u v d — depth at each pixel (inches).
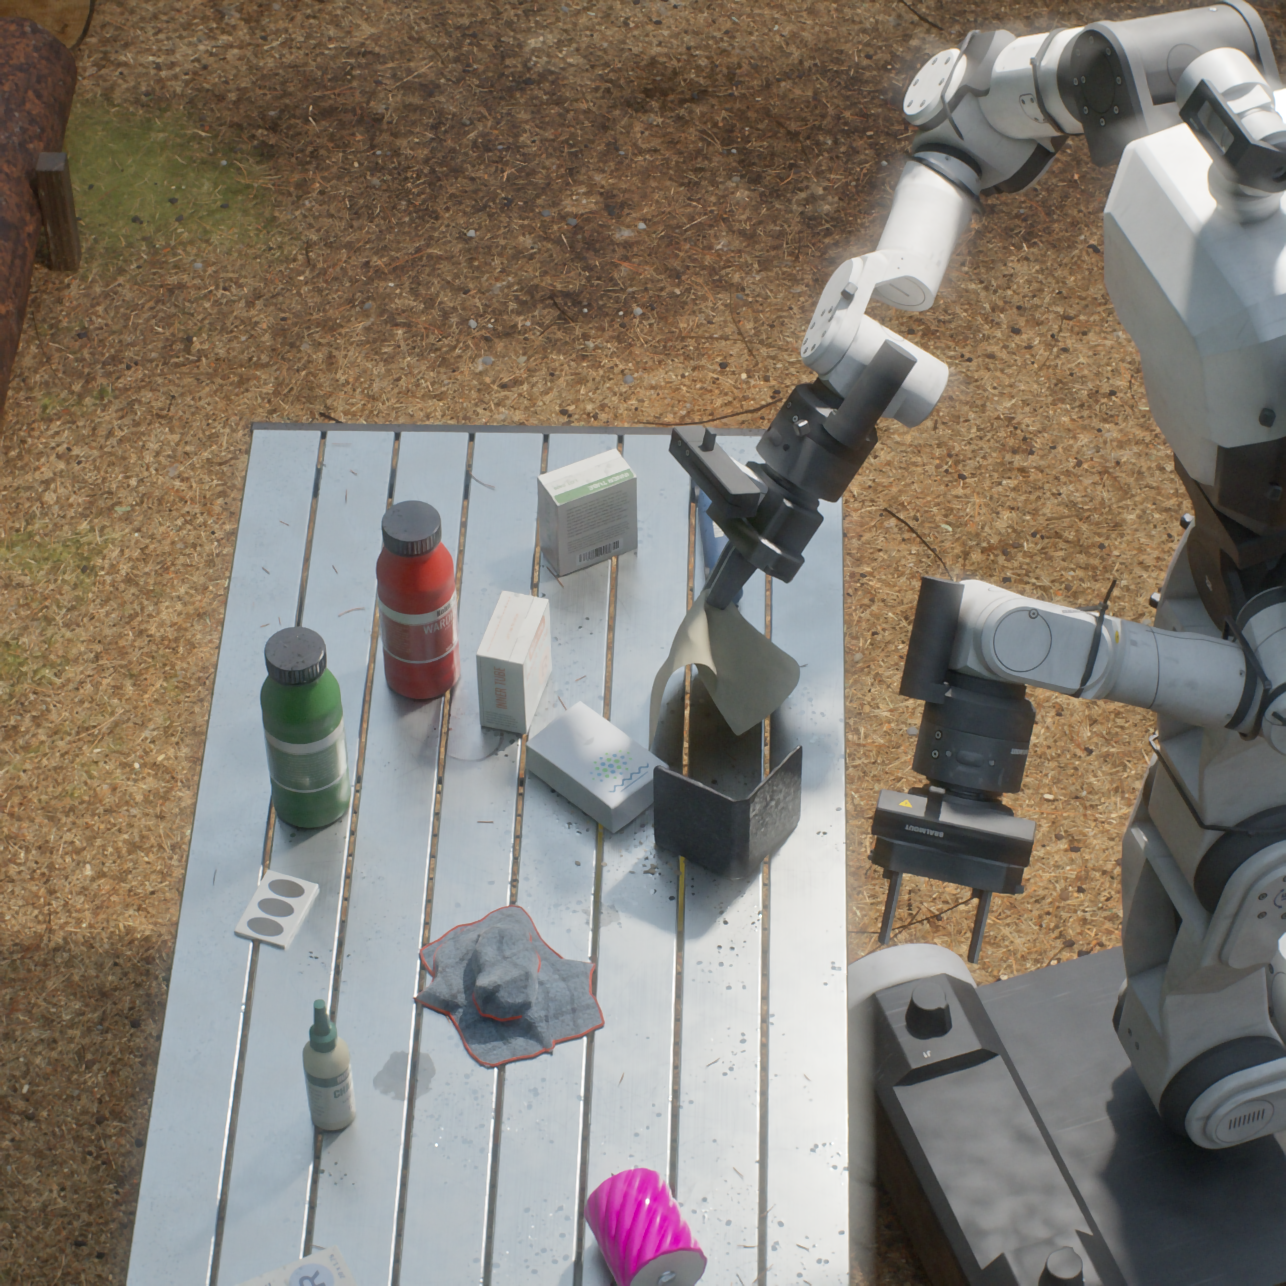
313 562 137.92
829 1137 119.15
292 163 200.87
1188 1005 137.87
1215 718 113.36
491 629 130.11
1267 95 109.13
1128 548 179.17
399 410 186.71
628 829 128.51
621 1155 118.75
